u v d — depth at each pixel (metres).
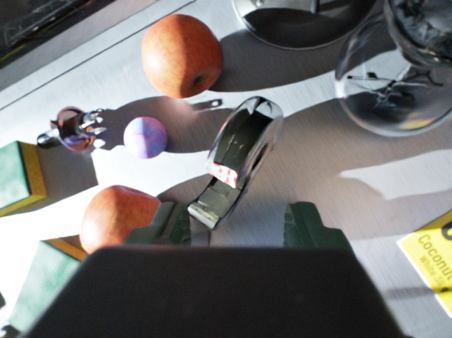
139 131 0.252
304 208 0.115
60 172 0.309
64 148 0.311
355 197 0.241
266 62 0.270
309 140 0.254
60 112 0.272
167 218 0.112
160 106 0.290
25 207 0.314
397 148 0.238
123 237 0.219
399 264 0.228
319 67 0.259
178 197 0.276
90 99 0.310
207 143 0.275
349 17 0.242
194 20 0.235
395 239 0.231
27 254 0.307
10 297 0.306
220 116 0.275
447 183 0.227
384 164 0.238
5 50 0.309
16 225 0.314
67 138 0.278
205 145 0.275
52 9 0.293
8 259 0.312
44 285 0.271
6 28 0.302
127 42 0.307
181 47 0.223
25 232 0.311
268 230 0.254
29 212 0.312
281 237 0.251
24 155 0.300
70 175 0.305
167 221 0.111
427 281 0.221
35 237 0.307
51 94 0.322
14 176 0.293
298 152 0.255
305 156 0.254
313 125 0.255
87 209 0.230
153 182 0.283
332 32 0.246
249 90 0.271
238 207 0.262
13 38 0.303
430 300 0.221
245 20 0.266
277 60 0.268
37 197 0.301
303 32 0.249
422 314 0.221
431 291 0.221
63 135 0.276
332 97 0.254
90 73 0.313
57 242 0.288
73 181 0.304
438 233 0.223
